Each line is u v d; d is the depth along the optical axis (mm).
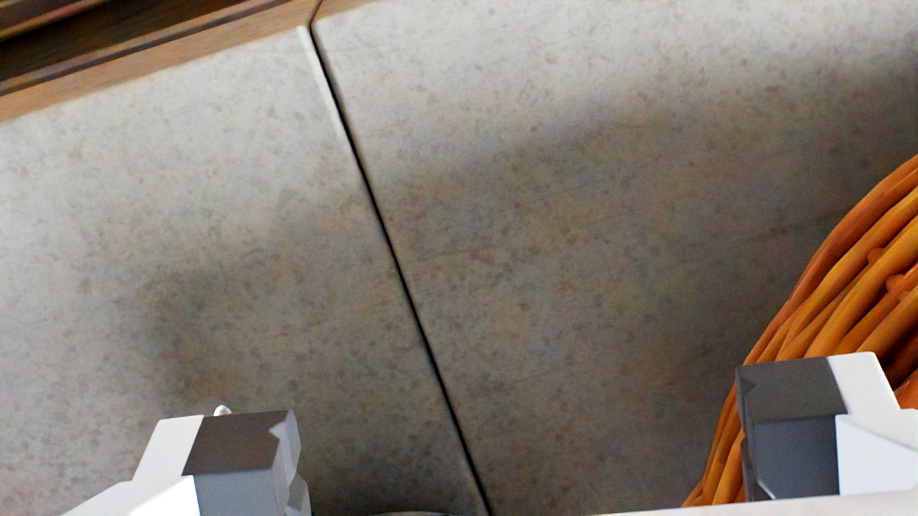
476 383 489
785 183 467
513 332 484
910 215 381
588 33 455
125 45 776
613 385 488
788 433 180
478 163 468
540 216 472
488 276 478
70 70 774
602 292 479
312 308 483
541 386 489
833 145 463
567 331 483
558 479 499
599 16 453
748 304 479
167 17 1026
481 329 484
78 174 472
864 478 177
